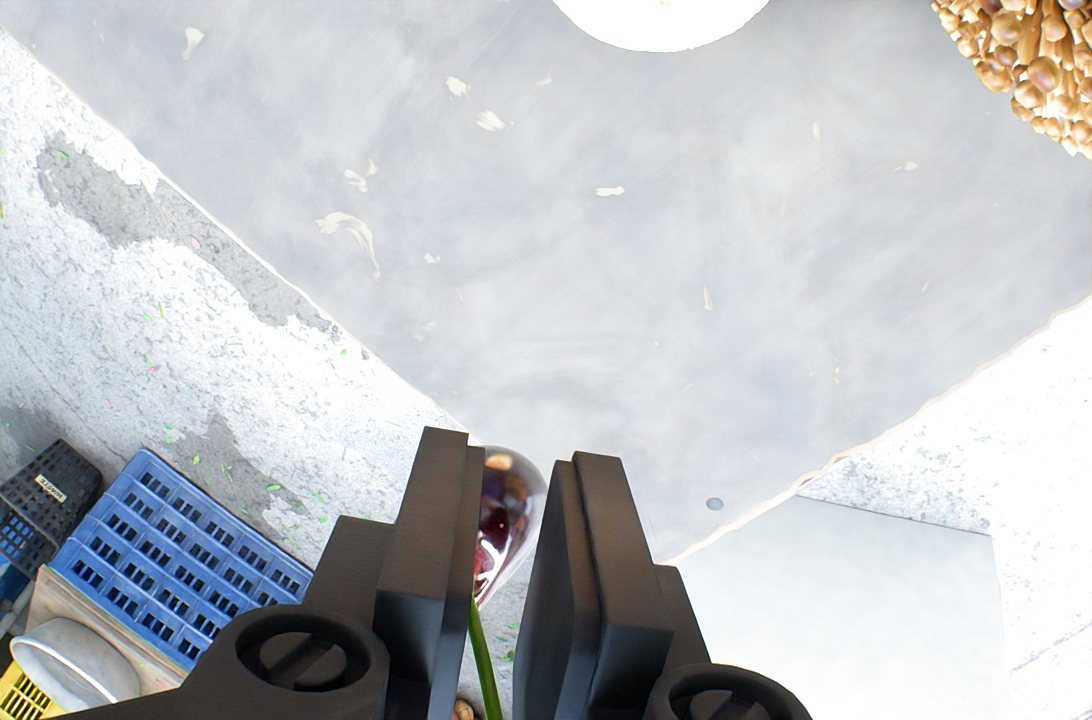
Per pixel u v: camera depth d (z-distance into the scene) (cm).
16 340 171.9
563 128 31.3
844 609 120.1
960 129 27.2
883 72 26.9
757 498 39.0
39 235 151.1
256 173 35.8
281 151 34.8
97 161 136.8
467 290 36.5
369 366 146.9
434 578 6.4
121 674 151.3
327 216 36.1
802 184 30.1
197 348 156.0
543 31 29.3
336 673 5.4
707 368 35.7
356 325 39.1
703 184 31.2
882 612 119.8
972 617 119.2
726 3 21.4
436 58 30.9
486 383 39.1
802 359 34.2
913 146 28.1
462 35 30.1
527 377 38.3
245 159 35.5
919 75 26.6
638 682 6.3
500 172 33.0
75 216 145.5
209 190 36.9
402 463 158.2
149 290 150.9
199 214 137.7
